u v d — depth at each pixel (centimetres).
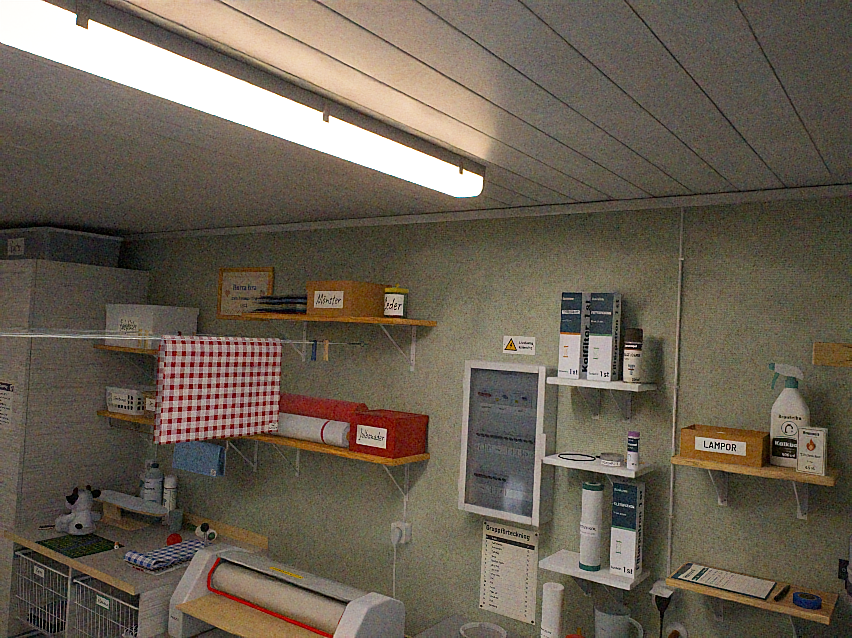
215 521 321.9
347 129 141.7
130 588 253.4
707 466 182.6
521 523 234.6
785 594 179.2
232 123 157.6
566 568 206.6
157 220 319.5
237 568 260.4
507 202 234.4
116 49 101.6
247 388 251.1
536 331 235.2
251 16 102.8
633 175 187.8
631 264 217.7
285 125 129.9
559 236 232.3
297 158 187.4
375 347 275.0
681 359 207.5
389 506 266.8
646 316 214.2
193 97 115.4
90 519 310.4
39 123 165.7
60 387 328.9
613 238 221.5
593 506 205.4
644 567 210.4
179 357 228.1
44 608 309.3
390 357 270.5
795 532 188.0
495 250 246.1
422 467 259.0
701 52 106.9
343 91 132.6
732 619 195.7
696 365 205.0
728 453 182.0
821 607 171.3
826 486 184.4
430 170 165.5
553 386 226.5
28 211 311.3
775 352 193.1
